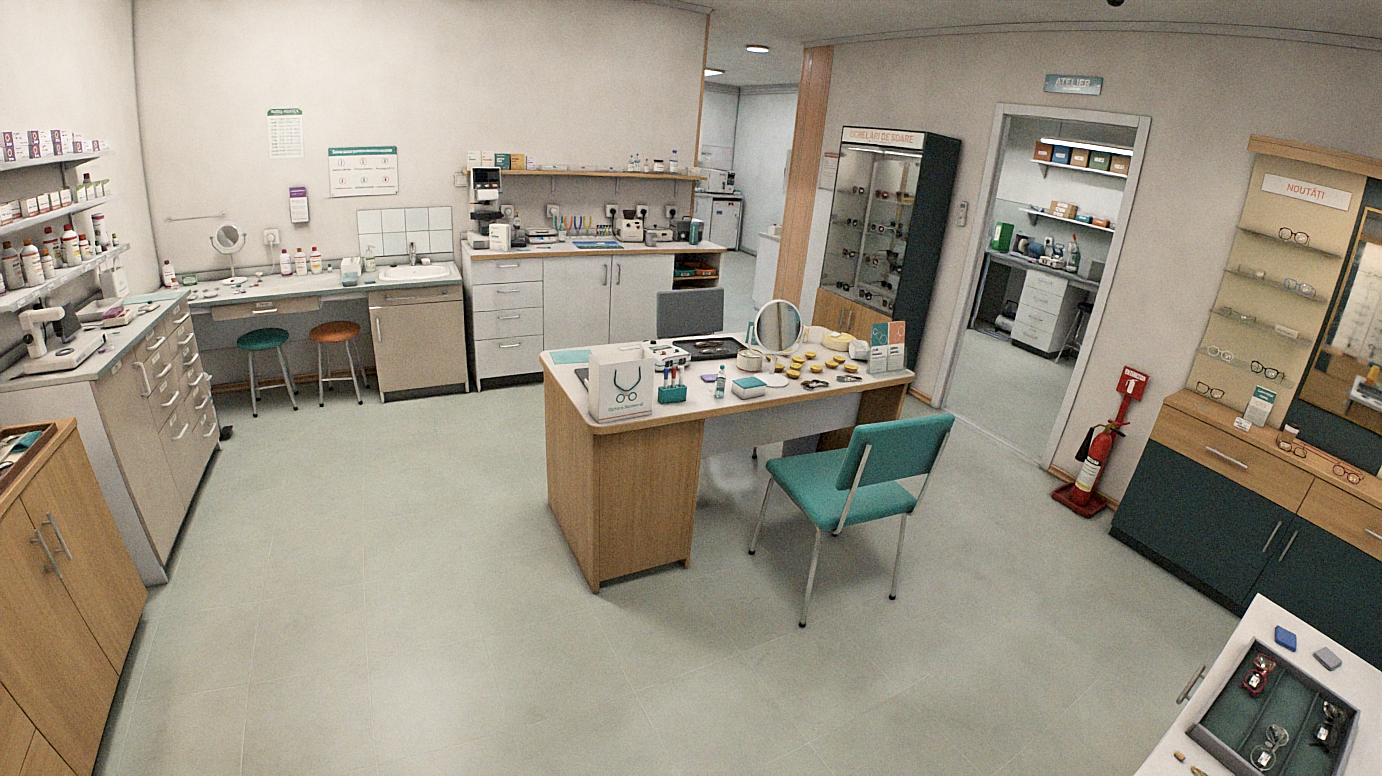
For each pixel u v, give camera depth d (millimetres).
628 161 3931
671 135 3998
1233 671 743
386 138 3125
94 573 1244
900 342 2406
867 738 1557
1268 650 783
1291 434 1795
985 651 1888
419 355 3262
